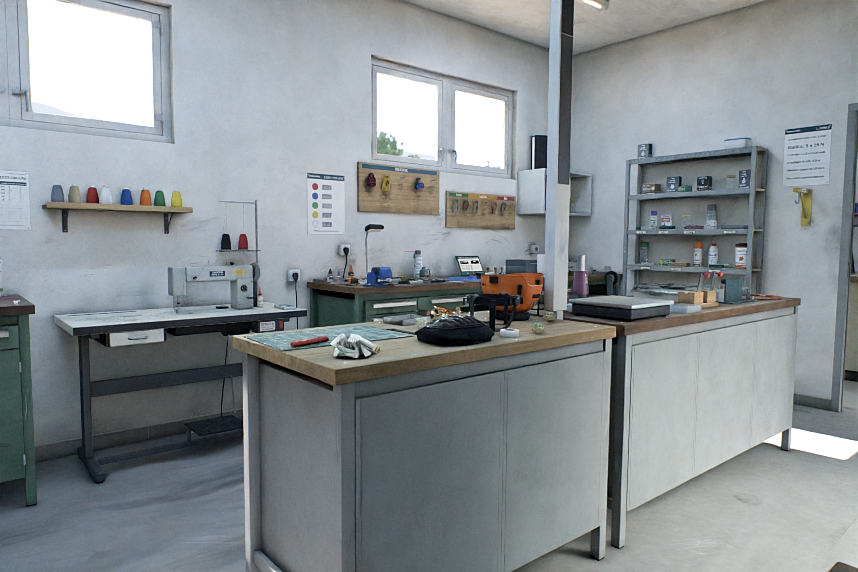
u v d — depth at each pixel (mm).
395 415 1556
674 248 5082
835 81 4131
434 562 1678
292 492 1761
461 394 1705
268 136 3887
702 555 2266
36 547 2285
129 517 2539
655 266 4968
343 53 4204
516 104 5392
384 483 1547
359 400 1480
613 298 2560
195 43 3556
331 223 4225
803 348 4355
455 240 4999
